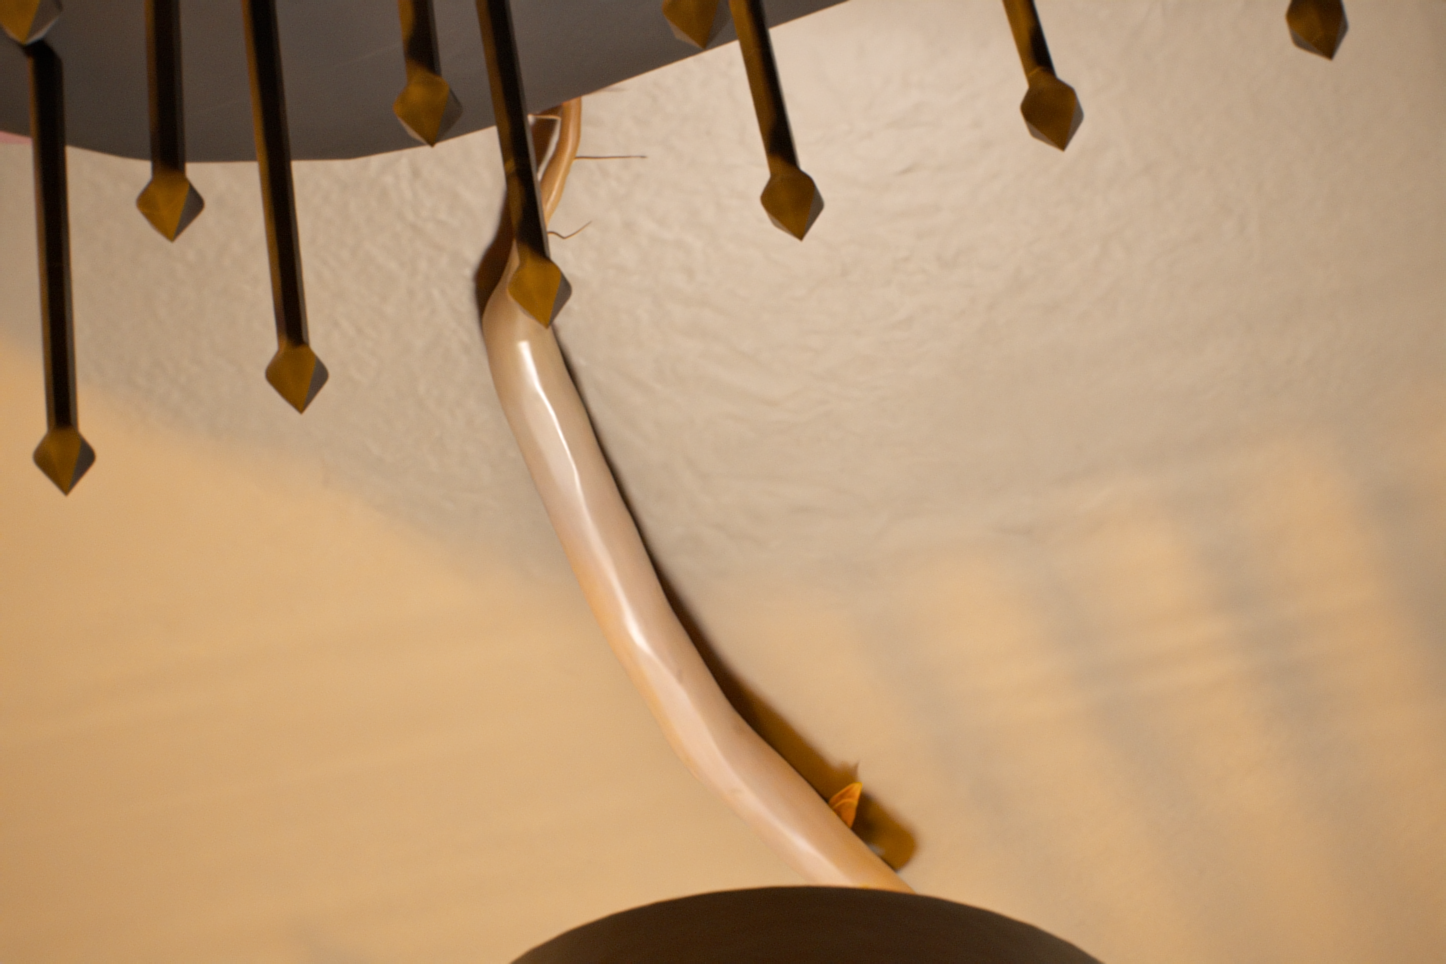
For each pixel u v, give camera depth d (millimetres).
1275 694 168
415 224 135
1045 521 155
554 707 161
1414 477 155
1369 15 132
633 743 164
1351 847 180
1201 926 185
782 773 162
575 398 141
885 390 146
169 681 156
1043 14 130
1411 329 147
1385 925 187
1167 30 131
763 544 153
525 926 176
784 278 140
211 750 161
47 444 91
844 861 166
